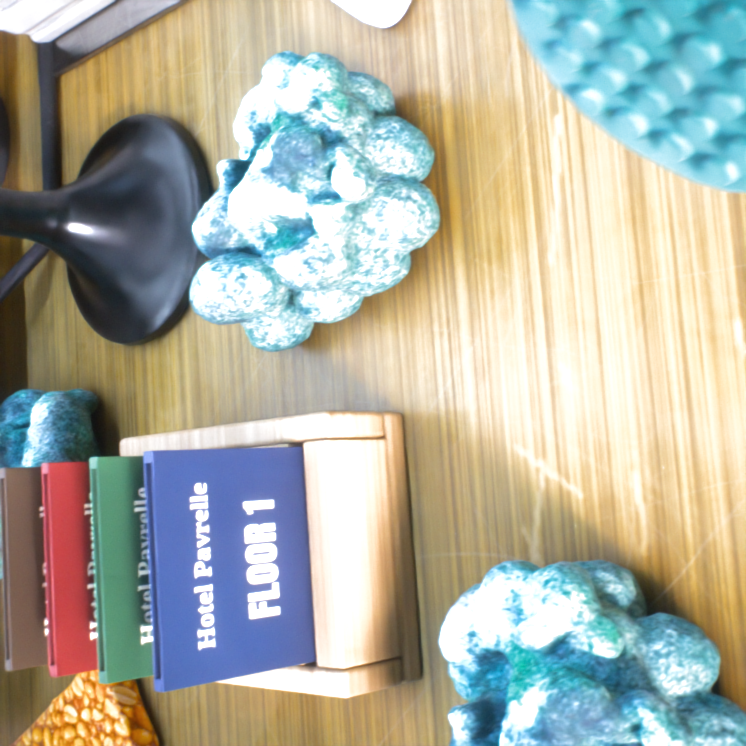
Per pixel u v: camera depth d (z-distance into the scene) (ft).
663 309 0.915
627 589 0.874
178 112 1.402
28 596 1.126
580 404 0.968
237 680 1.117
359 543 1.046
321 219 0.987
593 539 0.954
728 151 0.275
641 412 0.926
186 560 0.957
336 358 1.185
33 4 1.483
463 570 1.053
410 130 1.057
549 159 1.000
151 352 1.425
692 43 0.247
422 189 1.045
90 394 1.491
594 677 0.806
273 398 1.255
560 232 0.989
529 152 1.016
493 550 1.029
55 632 1.049
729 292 0.875
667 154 0.292
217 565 0.979
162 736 1.381
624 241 0.943
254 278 1.065
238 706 1.279
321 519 1.038
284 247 1.055
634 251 0.936
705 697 0.822
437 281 1.089
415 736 1.089
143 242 1.353
